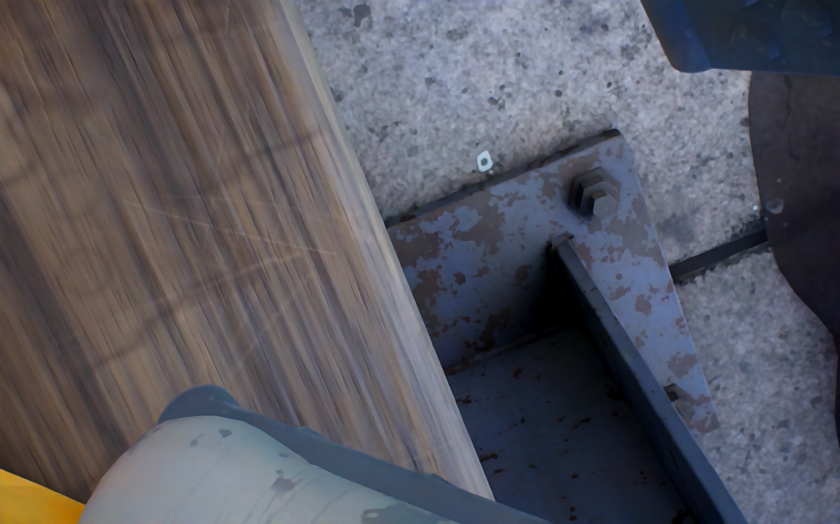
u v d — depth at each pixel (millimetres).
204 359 291
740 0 97
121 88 273
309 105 279
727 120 1276
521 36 1232
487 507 68
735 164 1289
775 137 1284
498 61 1236
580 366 1227
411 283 1265
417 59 1227
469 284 1271
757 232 1317
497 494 1112
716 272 1319
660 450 1061
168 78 273
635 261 1283
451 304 1275
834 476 1398
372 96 1232
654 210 1293
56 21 268
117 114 274
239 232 284
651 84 1258
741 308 1333
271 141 279
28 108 272
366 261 289
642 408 1070
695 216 1299
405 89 1234
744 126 1279
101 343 288
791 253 1320
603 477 1084
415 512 69
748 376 1355
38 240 280
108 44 270
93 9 268
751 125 1278
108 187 278
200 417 80
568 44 1239
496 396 1233
